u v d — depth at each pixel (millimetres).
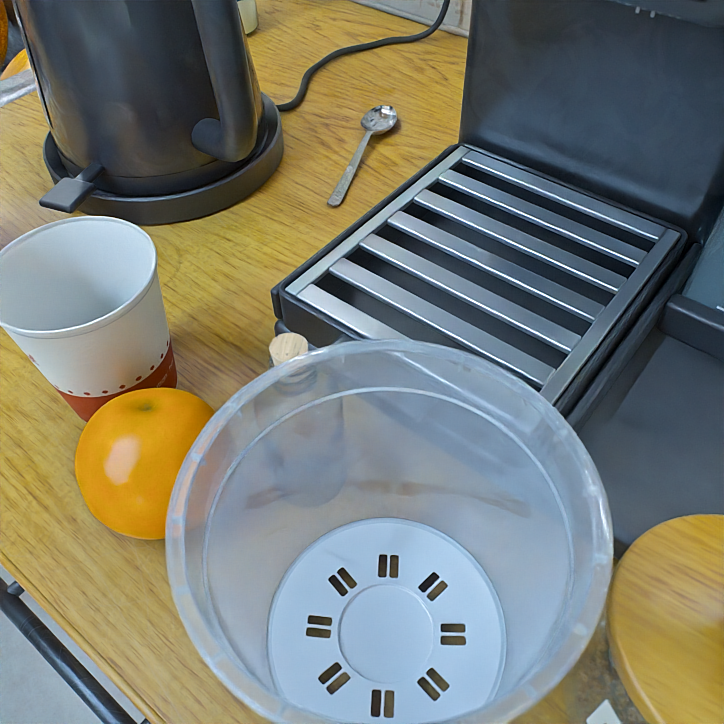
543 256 363
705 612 212
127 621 300
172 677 284
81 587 310
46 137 514
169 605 304
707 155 346
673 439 321
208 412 307
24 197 503
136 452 281
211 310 424
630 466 312
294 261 452
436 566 303
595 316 333
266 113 541
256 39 664
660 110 347
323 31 672
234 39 364
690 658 204
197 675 285
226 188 478
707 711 194
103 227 341
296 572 301
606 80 355
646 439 321
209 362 396
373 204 491
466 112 426
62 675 389
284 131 556
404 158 528
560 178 411
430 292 382
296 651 280
